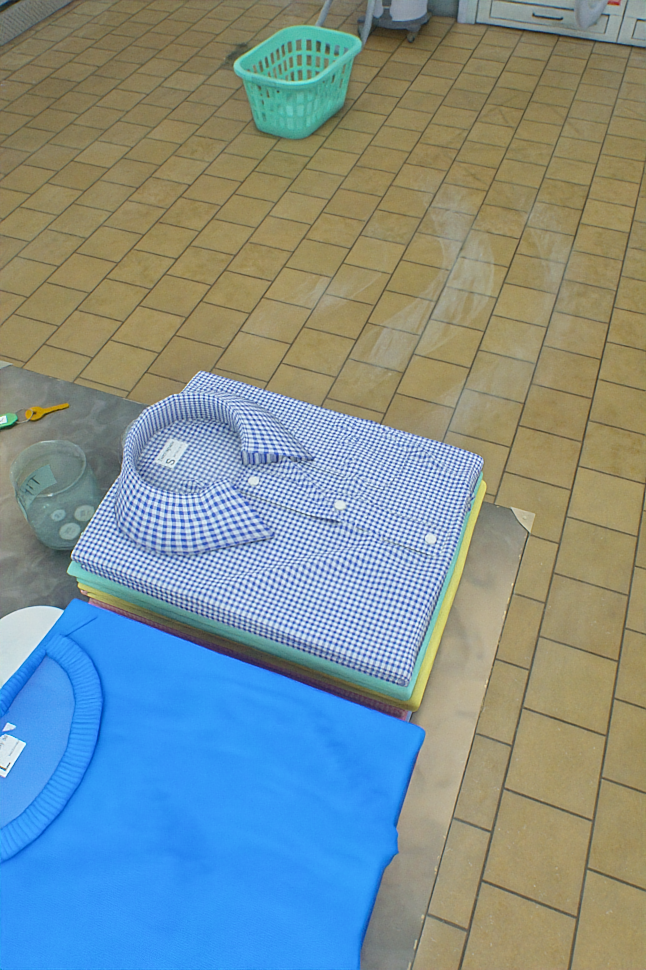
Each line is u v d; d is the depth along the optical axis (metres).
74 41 4.285
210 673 0.573
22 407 0.960
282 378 2.540
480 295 2.815
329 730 0.546
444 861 1.610
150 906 0.468
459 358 2.599
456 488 0.714
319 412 0.775
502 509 0.857
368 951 0.588
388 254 2.978
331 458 0.731
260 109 3.493
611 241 3.032
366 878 0.480
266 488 0.700
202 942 0.455
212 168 3.392
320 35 3.672
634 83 3.929
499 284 2.856
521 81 3.940
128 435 0.694
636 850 1.621
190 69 4.040
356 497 0.694
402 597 0.635
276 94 3.724
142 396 2.489
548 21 4.266
